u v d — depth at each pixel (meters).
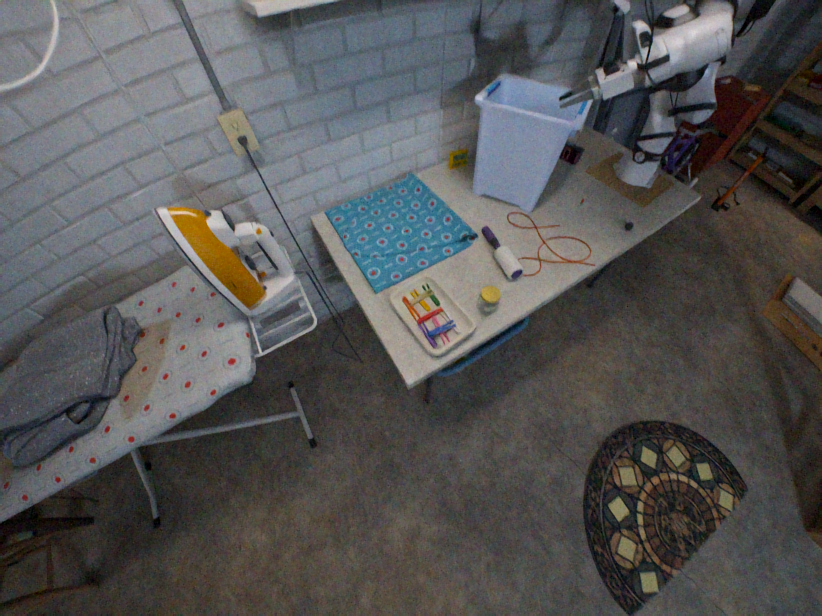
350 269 0.885
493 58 0.938
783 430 1.174
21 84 0.256
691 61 0.436
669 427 1.243
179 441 1.290
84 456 0.449
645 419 1.276
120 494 1.148
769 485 1.053
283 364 1.499
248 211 0.908
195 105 0.620
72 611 0.865
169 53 0.517
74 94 0.462
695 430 1.228
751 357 1.401
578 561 1.000
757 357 1.397
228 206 0.861
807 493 1.005
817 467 1.056
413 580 0.999
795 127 1.948
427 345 0.730
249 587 0.981
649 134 0.921
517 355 1.483
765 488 1.050
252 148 0.727
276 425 1.331
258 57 0.618
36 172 0.508
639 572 0.952
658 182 1.074
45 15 0.357
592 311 1.608
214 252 0.468
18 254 0.585
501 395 1.376
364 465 1.231
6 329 0.671
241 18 0.542
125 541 1.041
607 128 1.475
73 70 0.435
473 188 1.049
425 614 0.937
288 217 1.009
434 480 1.190
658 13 1.108
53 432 0.430
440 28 0.777
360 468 1.224
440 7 0.733
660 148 0.929
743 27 0.579
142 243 0.787
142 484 1.178
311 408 1.372
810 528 0.921
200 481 1.195
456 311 0.779
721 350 1.437
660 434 1.230
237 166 0.786
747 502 1.032
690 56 0.429
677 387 1.346
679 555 0.964
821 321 1.422
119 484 1.172
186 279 0.661
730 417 1.242
